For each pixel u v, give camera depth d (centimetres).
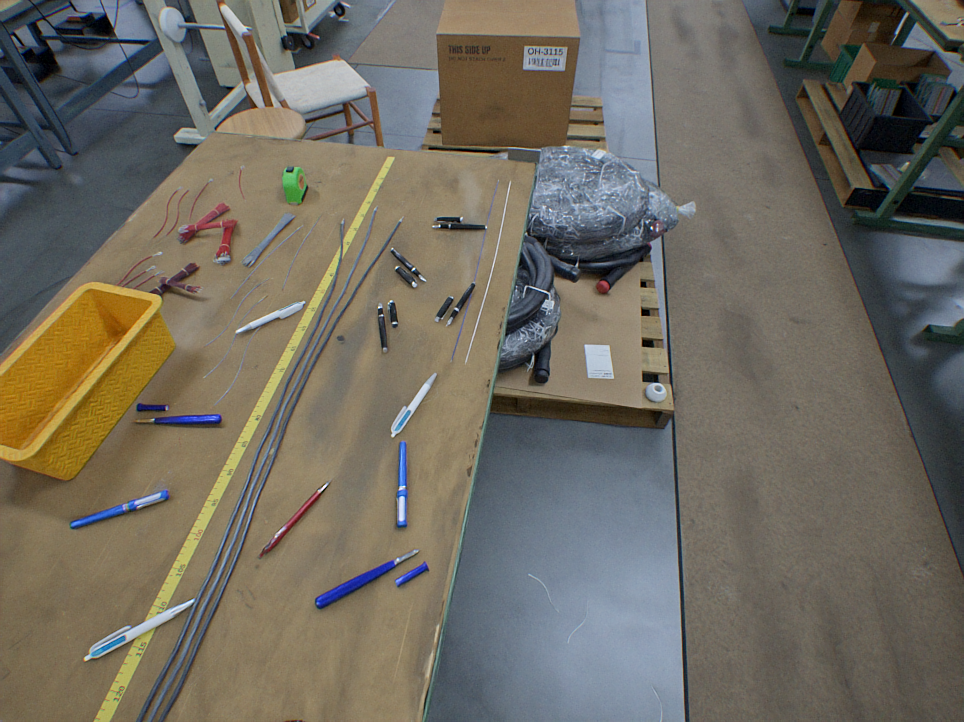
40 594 69.7
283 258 112.3
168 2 461.7
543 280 177.3
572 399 179.6
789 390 195.4
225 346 97.0
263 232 117.8
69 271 238.8
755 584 152.3
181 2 461.0
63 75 370.0
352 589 69.0
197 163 135.9
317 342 97.0
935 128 220.6
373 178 130.9
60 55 392.5
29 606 68.7
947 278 234.3
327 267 110.4
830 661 139.4
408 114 327.9
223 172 133.1
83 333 91.3
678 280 232.7
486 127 272.6
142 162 295.8
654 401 178.3
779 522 163.9
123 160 297.4
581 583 153.4
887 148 276.7
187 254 113.3
